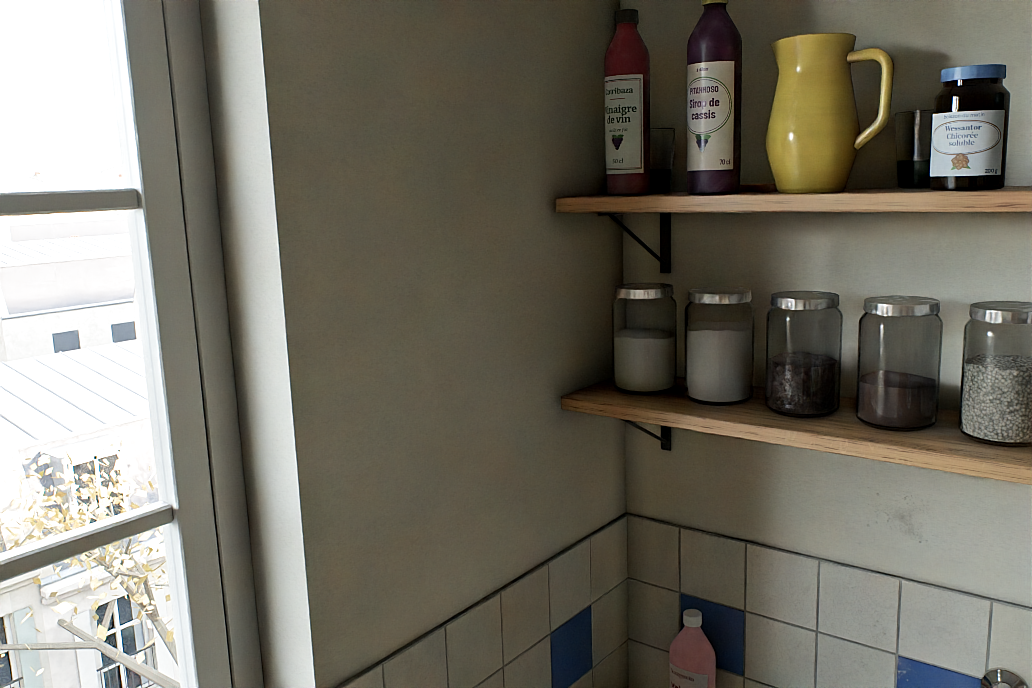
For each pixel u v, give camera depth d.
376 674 1.109
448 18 1.118
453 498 1.208
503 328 1.261
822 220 1.285
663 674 1.584
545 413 1.361
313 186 0.975
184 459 0.992
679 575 1.530
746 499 1.434
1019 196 0.945
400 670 1.143
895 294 1.240
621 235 1.490
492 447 1.265
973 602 1.238
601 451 1.500
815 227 1.293
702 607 1.511
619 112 1.253
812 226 1.295
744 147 1.338
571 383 1.410
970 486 1.222
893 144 1.209
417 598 1.168
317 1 0.957
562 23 1.307
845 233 1.268
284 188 0.945
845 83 1.101
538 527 1.373
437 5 1.101
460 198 1.165
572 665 1.473
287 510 1.016
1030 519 1.183
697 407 1.273
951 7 1.139
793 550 1.399
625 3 1.419
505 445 1.289
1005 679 1.218
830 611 1.370
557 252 1.349
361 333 1.049
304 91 0.954
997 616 1.222
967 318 1.189
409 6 1.064
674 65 1.385
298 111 0.950
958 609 1.252
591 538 1.485
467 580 1.247
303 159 0.961
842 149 1.103
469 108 1.164
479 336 1.221
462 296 1.186
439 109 1.120
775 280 1.343
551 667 1.425
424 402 1.146
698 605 1.515
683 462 1.495
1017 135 1.118
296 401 0.982
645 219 1.462
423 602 1.178
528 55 1.251
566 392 1.401
